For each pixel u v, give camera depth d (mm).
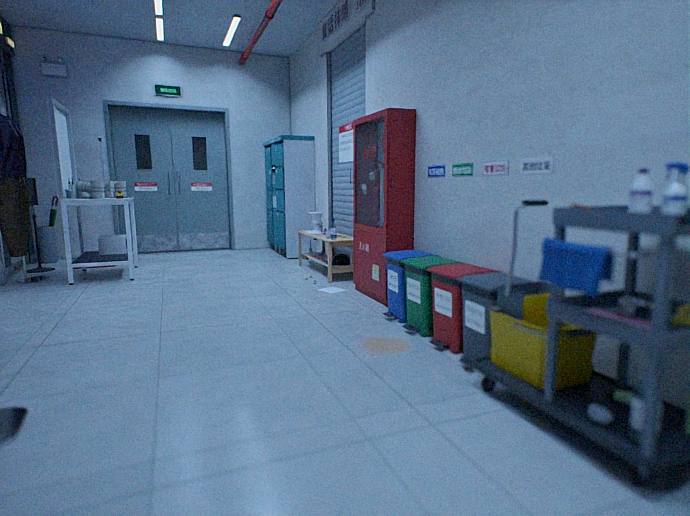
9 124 4569
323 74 5703
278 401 2166
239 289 4493
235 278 5025
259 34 5489
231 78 6862
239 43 6480
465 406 2114
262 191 7264
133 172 6688
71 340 3047
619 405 1858
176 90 6586
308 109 6380
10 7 5298
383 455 1734
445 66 3257
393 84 3999
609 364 2168
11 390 2320
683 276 1837
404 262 3175
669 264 1380
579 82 2231
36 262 6128
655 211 1839
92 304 3959
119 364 2631
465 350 2622
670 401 1918
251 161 7137
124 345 2941
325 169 5850
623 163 2042
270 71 7056
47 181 6196
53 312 3720
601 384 2048
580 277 1571
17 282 4876
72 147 5286
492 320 2225
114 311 3734
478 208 2998
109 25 5814
